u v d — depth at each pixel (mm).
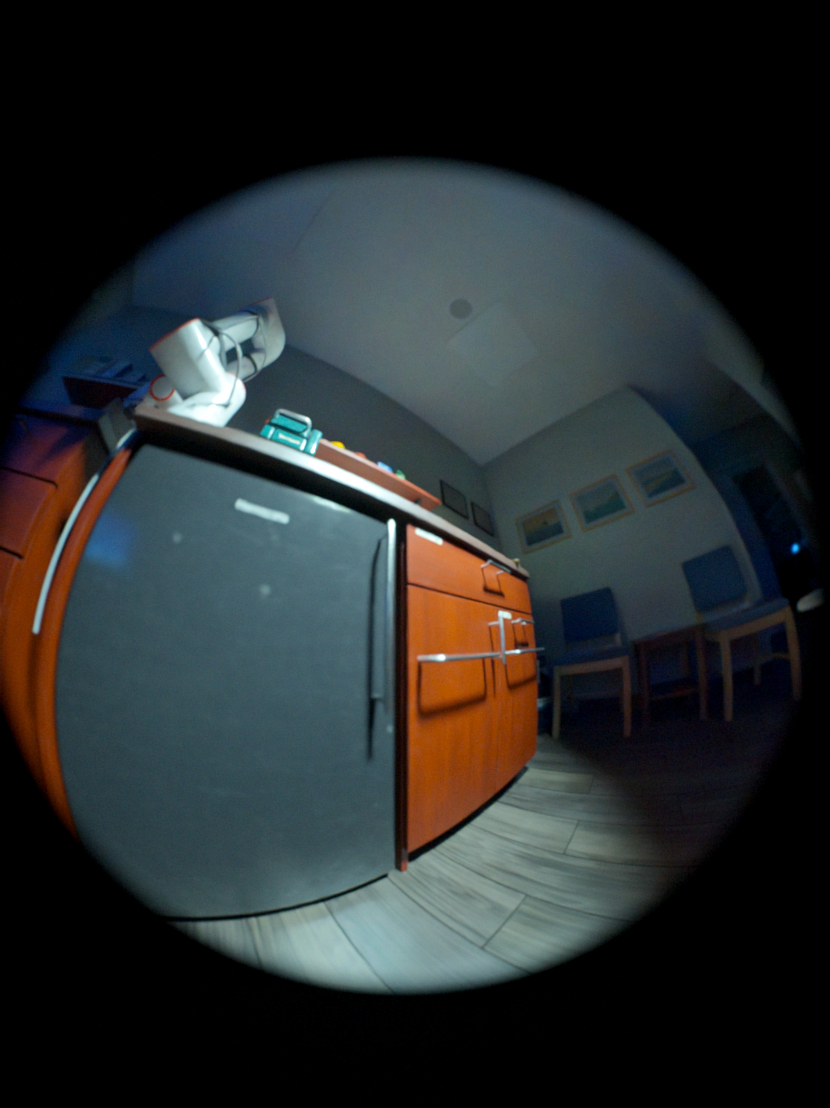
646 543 1044
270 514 322
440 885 178
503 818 383
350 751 287
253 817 155
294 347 1149
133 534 169
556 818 311
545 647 1572
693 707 456
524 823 335
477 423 1985
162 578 193
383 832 248
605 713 978
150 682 148
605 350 855
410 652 412
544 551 1766
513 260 446
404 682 399
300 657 295
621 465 1217
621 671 978
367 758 298
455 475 1981
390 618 364
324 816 213
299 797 209
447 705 430
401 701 389
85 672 84
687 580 724
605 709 1027
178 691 171
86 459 122
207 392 261
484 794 415
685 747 271
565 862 151
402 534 516
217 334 200
